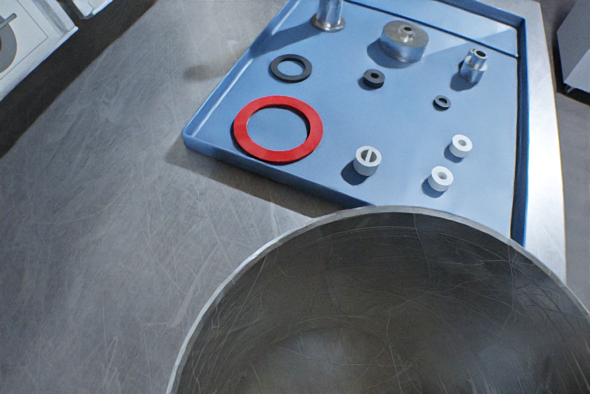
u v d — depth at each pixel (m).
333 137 0.375
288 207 0.335
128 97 0.401
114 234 0.314
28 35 0.271
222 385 0.190
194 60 0.437
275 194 0.342
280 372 0.259
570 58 1.703
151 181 0.344
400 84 0.423
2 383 0.244
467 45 0.476
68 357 0.258
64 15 0.291
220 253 0.310
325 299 0.217
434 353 0.226
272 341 0.257
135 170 0.350
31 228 0.313
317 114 0.385
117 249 0.307
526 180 0.339
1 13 0.252
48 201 0.328
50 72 0.423
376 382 0.257
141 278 0.295
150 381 0.254
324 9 0.452
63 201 0.329
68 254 0.302
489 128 0.394
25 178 0.341
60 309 0.277
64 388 0.246
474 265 0.152
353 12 0.500
